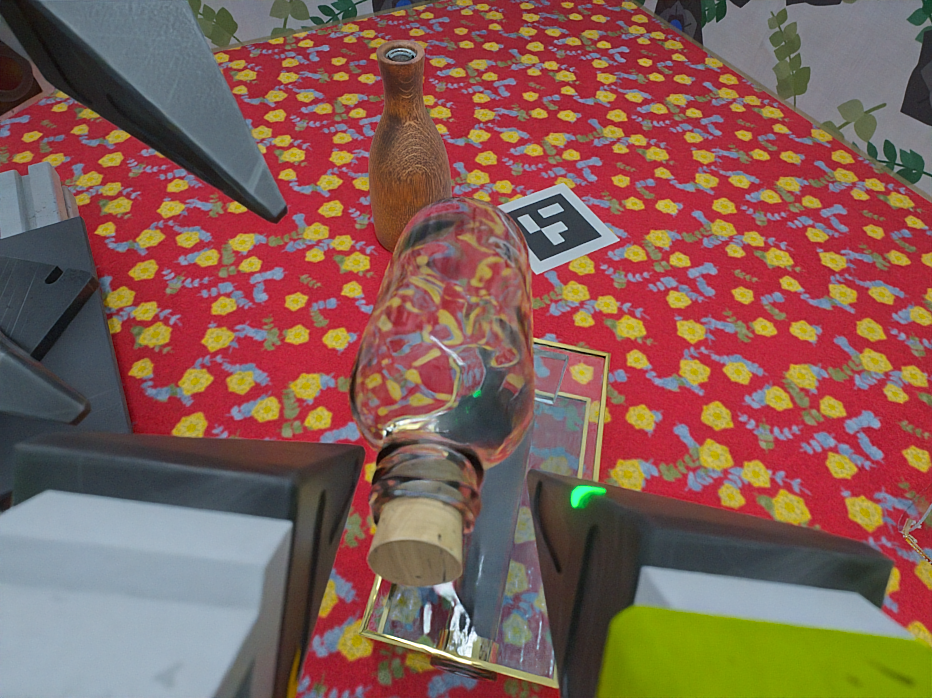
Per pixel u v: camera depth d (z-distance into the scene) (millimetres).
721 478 343
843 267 449
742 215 482
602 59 626
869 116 514
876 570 55
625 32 663
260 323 403
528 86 591
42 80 155
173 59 91
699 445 355
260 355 387
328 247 448
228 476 51
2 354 79
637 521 56
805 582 54
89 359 327
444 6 690
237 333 397
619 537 60
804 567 54
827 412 371
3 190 419
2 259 359
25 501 50
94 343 334
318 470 61
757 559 54
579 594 71
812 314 420
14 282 348
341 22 658
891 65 483
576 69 613
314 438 352
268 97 568
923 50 459
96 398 312
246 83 582
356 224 464
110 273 427
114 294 415
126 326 399
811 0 519
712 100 584
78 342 334
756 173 515
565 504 82
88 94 102
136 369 378
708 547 54
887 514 332
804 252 457
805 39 538
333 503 75
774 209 487
